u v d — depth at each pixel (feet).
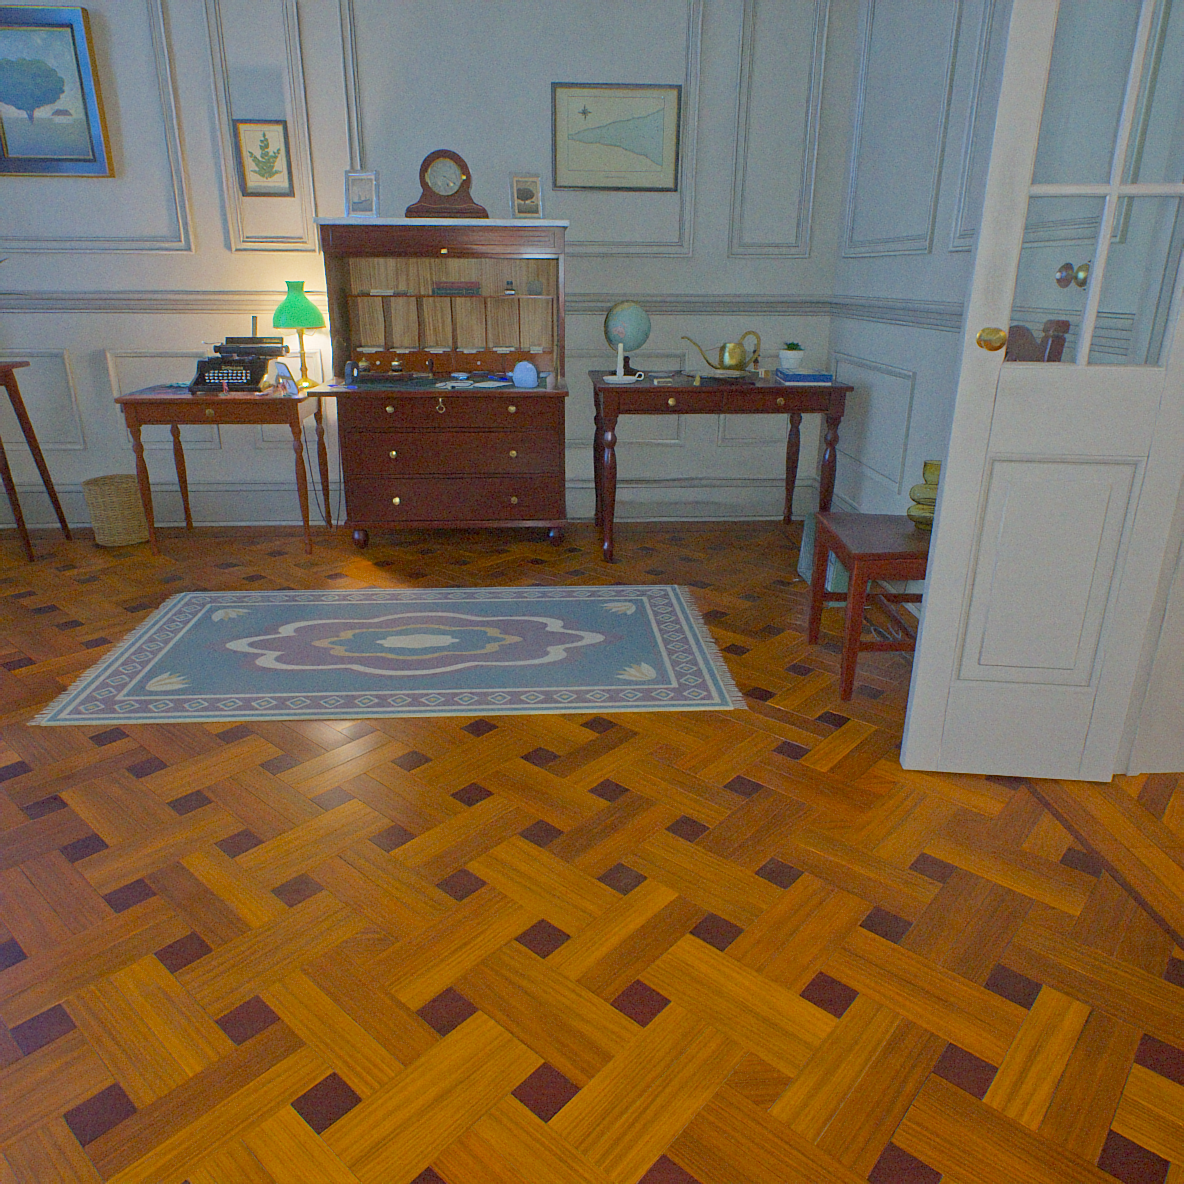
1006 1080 4.415
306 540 12.550
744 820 6.511
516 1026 4.714
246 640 9.590
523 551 12.818
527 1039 4.634
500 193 12.748
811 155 12.809
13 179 12.304
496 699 8.292
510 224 11.336
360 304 12.924
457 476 12.534
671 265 13.222
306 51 12.008
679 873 5.929
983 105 8.926
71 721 7.837
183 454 13.390
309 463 12.887
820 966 5.137
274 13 11.839
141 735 7.654
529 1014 4.791
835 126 12.726
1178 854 6.156
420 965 5.125
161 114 12.130
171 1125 4.154
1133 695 6.911
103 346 13.108
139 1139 4.086
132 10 11.728
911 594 9.398
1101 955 5.233
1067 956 5.224
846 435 12.990
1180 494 6.371
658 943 5.306
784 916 5.536
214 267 12.841
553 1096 4.313
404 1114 4.216
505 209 12.823
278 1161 3.989
